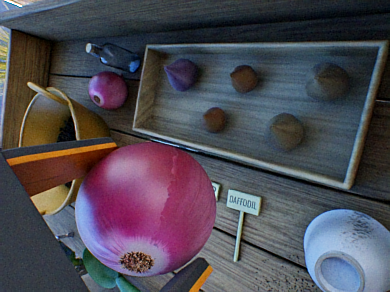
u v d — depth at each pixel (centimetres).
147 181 11.8
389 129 27.6
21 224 7.4
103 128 55.0
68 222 66.4
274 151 34.5
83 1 39.2
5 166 8.2
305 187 32.6
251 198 36.3
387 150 27.7
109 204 11.6
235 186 38.5
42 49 71.3
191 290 10.9
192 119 42.6
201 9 34.9
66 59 68.6
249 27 37.6
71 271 7.4
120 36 55.2
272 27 35.5
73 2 40.4
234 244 38.4
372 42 25.4
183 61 39.7
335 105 30.2
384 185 27.8
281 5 29.9
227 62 38.9
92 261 55.8
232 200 38.0
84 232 12.4
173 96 45.1
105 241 11.8
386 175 27.7
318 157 31.2
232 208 38.7
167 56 46.2
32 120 60.8
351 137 29.2
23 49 67.9
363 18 29.2
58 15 48.1
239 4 31.5
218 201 40.1
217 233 40.2
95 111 60.0
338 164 29.9
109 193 11.7
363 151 29.0
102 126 55.0
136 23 45.2
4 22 60.5
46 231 7.7
